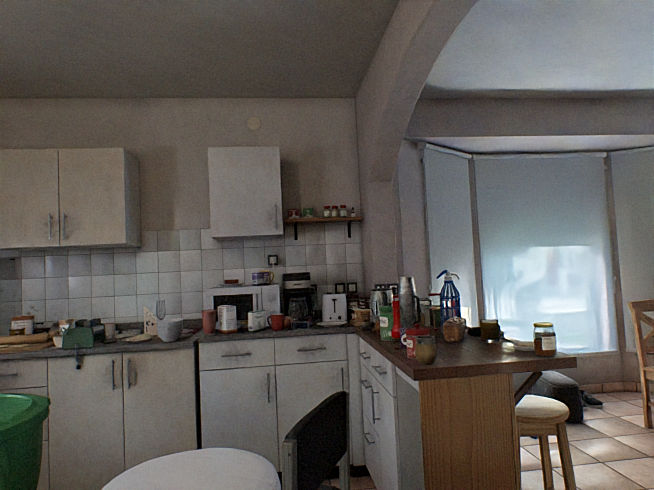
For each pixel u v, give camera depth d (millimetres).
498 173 4074
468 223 3956
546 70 3051
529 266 4058
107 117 3159
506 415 1577
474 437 1558
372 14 2266
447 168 3790
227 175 2921
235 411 2589
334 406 1575
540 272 4067
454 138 3513
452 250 3751
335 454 1572
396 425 1920
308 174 3312
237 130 3267
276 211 2910
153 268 3135
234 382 2598
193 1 2085
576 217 4143
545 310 4052
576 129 3603
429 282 3567
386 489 2122
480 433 1562
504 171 4082
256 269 3223
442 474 1537
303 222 3195
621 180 4158
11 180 2748
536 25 2451
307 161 3317
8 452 1345
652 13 2385
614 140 3817
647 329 4036
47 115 3111
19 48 2431
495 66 2949
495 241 4032
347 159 3355
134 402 2515
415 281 3445
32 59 2558
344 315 2892
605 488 2439
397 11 2197
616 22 2460
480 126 3502
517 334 4005
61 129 3116
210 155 2915
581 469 2668
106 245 2879
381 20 2326
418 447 1924
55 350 2468
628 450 2893
